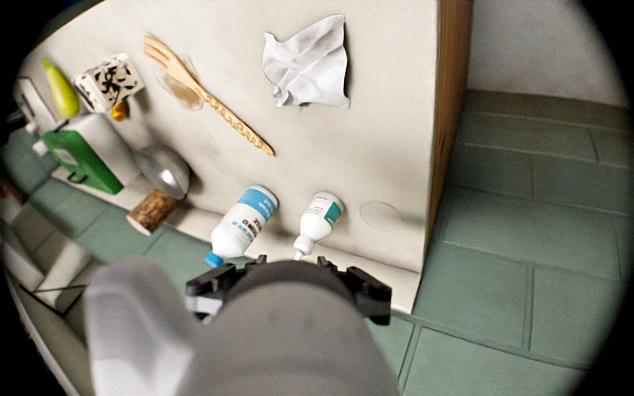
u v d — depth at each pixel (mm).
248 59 403
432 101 329
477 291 564
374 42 309
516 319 505
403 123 367
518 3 843
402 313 573
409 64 310
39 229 1093
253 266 206
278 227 751
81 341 652
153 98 584
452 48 447
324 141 453
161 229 913
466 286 577
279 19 338
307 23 327
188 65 466
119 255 867
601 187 659
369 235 586
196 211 907
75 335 661
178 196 768
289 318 81
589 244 565
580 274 531
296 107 429
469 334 512
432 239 679
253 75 421
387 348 527
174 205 835
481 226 670
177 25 412
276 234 766
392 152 408
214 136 582
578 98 946
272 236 764
